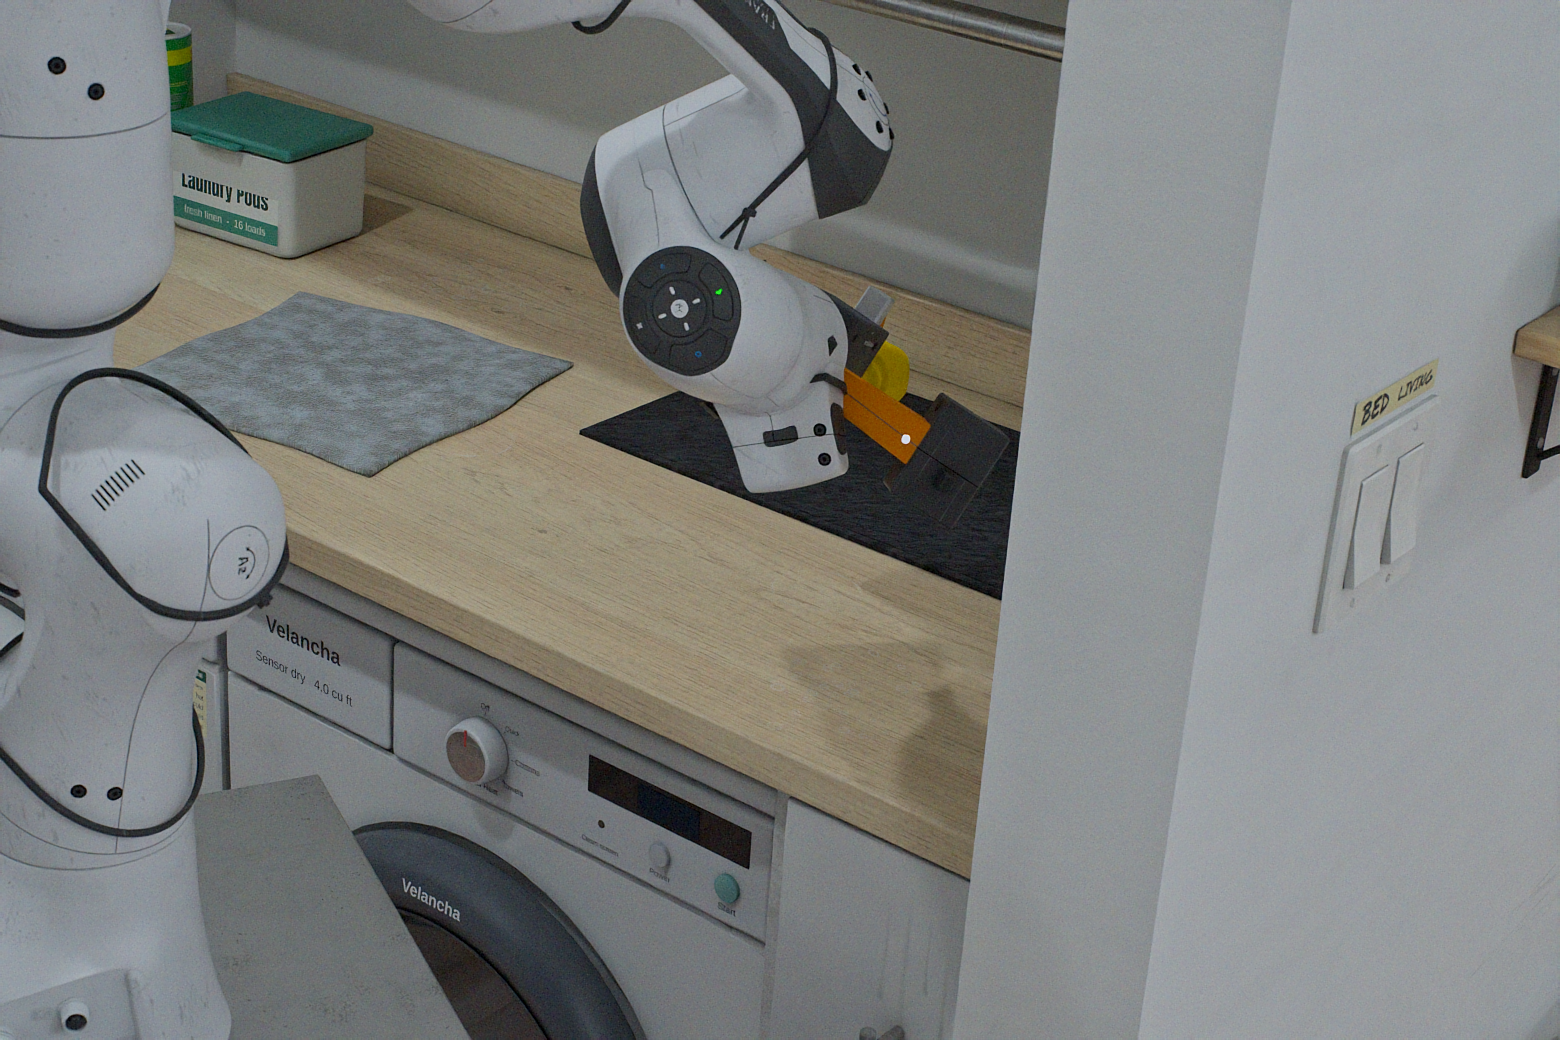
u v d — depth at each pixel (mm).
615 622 1923
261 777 2239
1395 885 1737
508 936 2023
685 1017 1989
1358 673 1556
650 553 2032
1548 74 1499
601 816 1974
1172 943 1454
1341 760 1579
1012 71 2277
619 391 2326
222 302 2456
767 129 1462
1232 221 1264
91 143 1187
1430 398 1503
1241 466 1327
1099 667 1396
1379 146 1341
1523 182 1521
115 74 1184
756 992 1932
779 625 1937
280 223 2554
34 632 1270
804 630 1933
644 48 2531
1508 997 2049
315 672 2141
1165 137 1274
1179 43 1253
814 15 2392
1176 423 1319
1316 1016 1691
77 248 1204
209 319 2414
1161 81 1266
